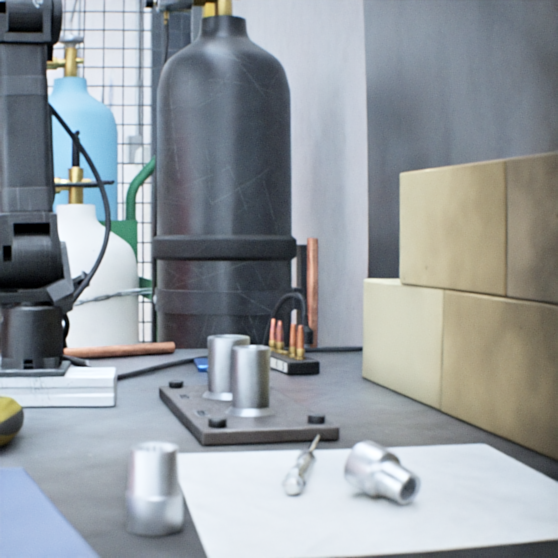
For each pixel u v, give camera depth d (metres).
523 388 0.733
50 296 0.933
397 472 0.571
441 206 0.879
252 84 1.476
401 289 0.991
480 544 0.495
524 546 0.490
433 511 0.562
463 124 1.100
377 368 1.071
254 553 0.491
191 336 1.535
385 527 0.533
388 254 1.369
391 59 1.309
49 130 1.000
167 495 0.526
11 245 0.929
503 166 0.755
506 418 0.762
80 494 0.613
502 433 0.770
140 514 0.526
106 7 5.867
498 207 0.769
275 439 0.766
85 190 2.088
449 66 1.123
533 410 0.717
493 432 0.787
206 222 1.502
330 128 1.639
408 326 0.975
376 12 1.350
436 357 0.905
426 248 0.918
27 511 0.564
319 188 1.718
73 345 1.850
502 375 0.768
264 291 1.523
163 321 1.579
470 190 0.818
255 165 1.495
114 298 1.870
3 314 0.930
